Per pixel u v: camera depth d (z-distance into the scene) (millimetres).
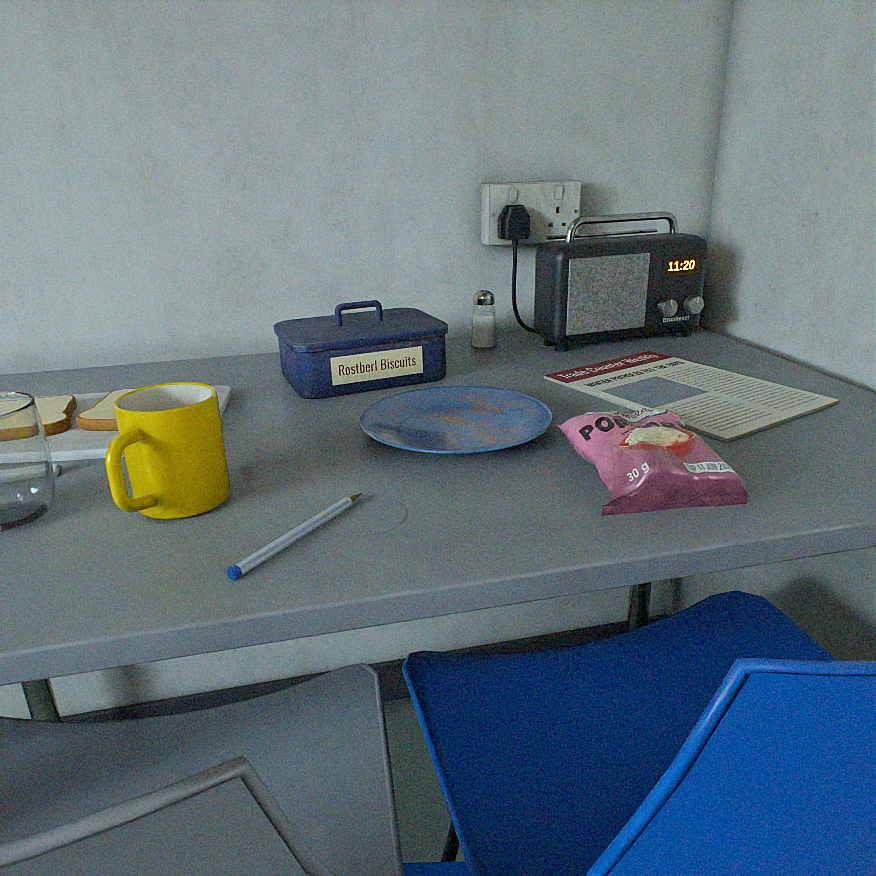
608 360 985
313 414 826
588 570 510
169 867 255
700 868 354
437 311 1157
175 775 690
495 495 616
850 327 931
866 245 891
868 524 555
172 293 1058
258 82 984
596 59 1071
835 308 953
